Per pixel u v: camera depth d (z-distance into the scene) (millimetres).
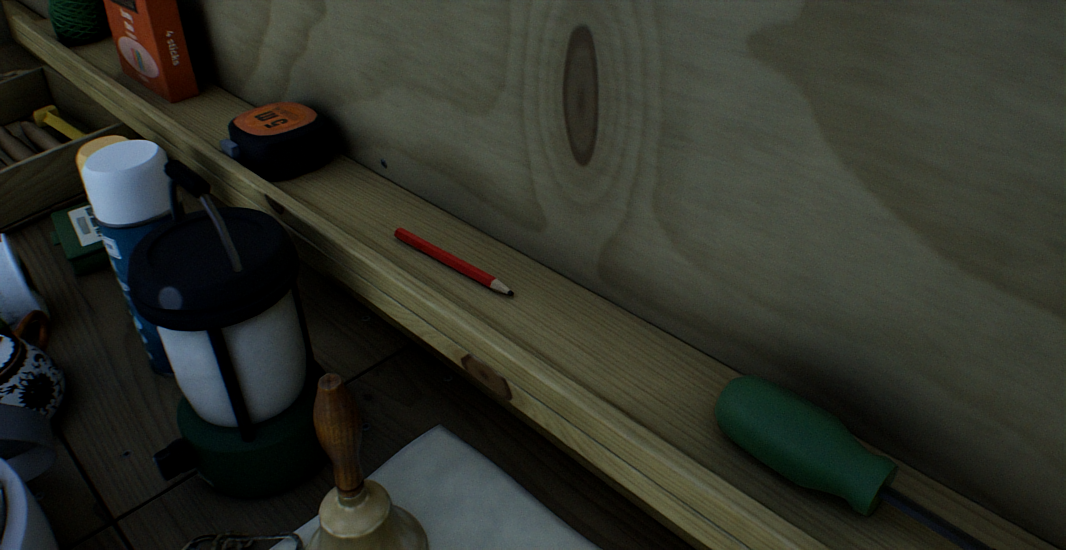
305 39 604
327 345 677
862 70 297
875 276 331
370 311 717
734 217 372
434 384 633
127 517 524
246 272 450
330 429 412
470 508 529
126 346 679
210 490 546
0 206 823
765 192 353
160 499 538
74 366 657
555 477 551
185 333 466
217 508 532
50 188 863
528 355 398
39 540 393
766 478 353
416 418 602
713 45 341
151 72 742
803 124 325
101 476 555
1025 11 243
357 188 589
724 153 361
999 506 329
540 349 429
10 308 650
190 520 524
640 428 355
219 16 703
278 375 504
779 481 351
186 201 896
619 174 416
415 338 671
